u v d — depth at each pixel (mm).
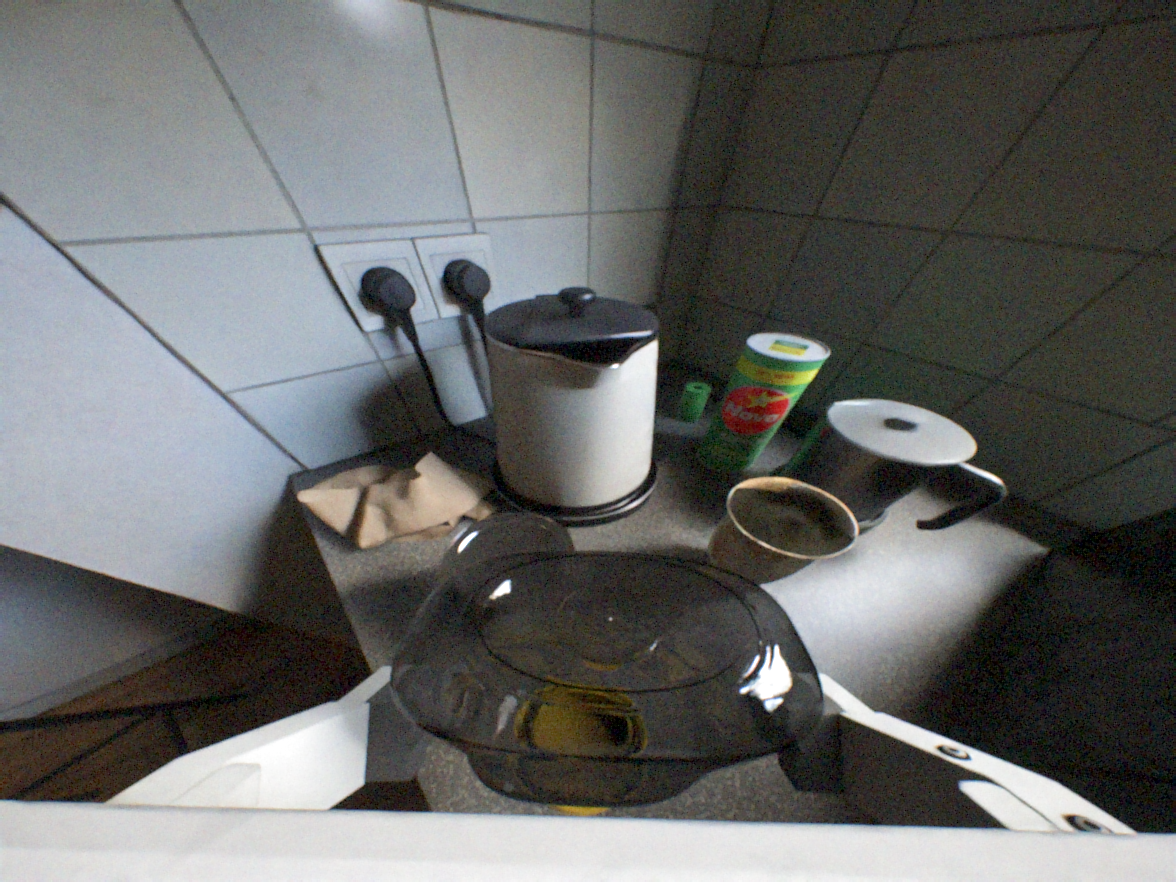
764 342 316
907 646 274
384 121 247
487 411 493
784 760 68
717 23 315
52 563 681
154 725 886
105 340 253
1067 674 198
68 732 872
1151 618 193
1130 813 151
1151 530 259
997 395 363
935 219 327
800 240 412
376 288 290
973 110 280
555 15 256
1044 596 277
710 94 354
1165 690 156
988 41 261
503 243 347
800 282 436
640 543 341
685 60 321
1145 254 262
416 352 355
